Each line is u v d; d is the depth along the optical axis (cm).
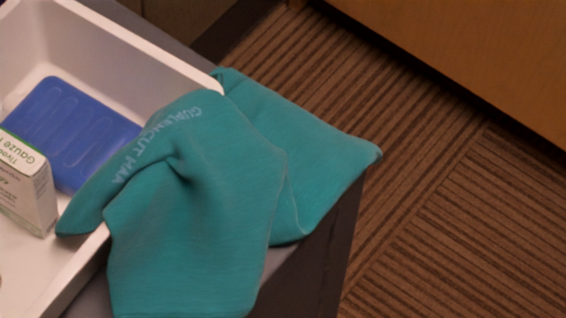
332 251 120.3
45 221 104.8
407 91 194.0
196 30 183.3
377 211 182.5
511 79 175.2
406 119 191.2
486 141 189.9
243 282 103.0
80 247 106.9
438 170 186.7
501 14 167.0
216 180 100.5
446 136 190.0
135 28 119.9
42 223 104.5
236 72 117.4
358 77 194.9
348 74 195.1
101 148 108.6
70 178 106.9
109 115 110.4
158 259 103.0
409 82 194.9
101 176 100.9
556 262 179.4
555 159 188.8
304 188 109.0
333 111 191.4
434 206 183.4
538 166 188.0
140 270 102.4
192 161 99.7
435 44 180.8
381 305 174.6
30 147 99.5
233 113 103.9
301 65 195.6
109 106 114.6
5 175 100.7
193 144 100.4
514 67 173.0
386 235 180.5
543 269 178.7
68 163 107.6
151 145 100.0
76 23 110.2
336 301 134.4
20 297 104.1
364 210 182.5
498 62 174.5
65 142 108.7
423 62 197.1
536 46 166.9
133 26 120.0
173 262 103.4
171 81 107.9
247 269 103.0
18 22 110.9
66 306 103.3
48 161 99.7
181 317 103.0
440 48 180.8
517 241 181.0
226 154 102.0
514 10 164.8
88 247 97.2
